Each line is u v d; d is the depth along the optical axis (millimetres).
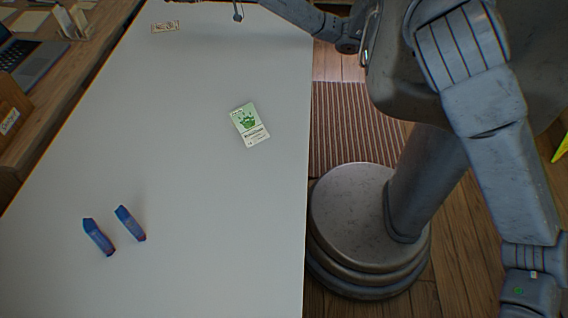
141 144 966
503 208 620
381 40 678
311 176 1843
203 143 971
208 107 1064
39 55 1231
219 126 1013
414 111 748
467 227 1668
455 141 868
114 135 987
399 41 633
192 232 798
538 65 624
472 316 1412
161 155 942
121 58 1219
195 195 861
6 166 940
